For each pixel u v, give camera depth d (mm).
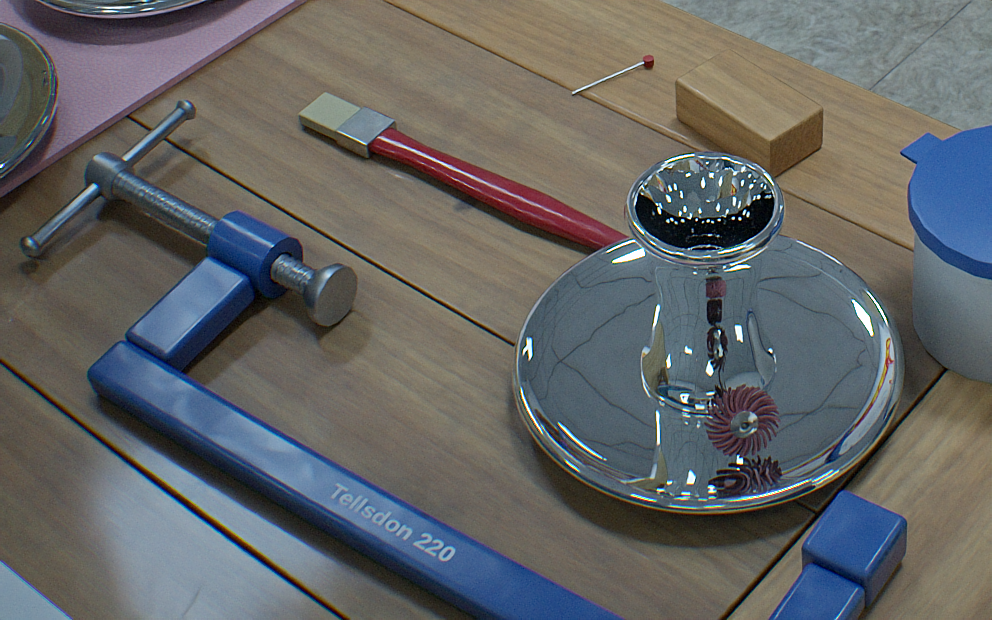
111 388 652
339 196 758
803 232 743
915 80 2071
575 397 654
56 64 820
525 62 831
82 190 737
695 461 631
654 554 614
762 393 628
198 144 783
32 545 607
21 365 677
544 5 865
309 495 614
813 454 632
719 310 627
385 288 715
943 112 2026
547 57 833
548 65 828
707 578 606
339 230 742
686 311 628
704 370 642
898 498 633
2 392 665
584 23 853
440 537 600
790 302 693
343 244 736
